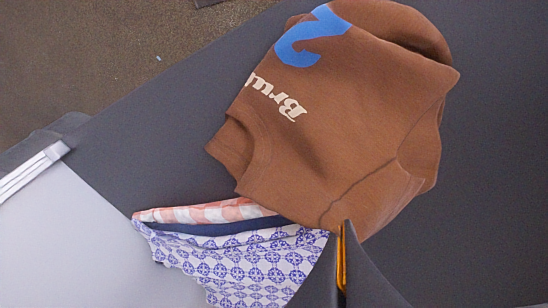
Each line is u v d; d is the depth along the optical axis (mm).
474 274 309
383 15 129
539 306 340
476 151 195
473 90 165
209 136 231
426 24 131
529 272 291
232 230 249
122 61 1046
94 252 297
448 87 147
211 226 260
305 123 162
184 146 244
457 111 177
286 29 159
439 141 165
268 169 183
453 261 297
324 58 147
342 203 152
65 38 1015
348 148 162
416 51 150
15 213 236
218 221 270
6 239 223
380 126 163
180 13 886
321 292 104
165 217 290
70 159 290
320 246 221
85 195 309
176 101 212
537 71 149
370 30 136
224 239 241
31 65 1131
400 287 358
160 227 285
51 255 254
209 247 244
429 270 317
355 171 160
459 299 359
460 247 277
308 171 171
